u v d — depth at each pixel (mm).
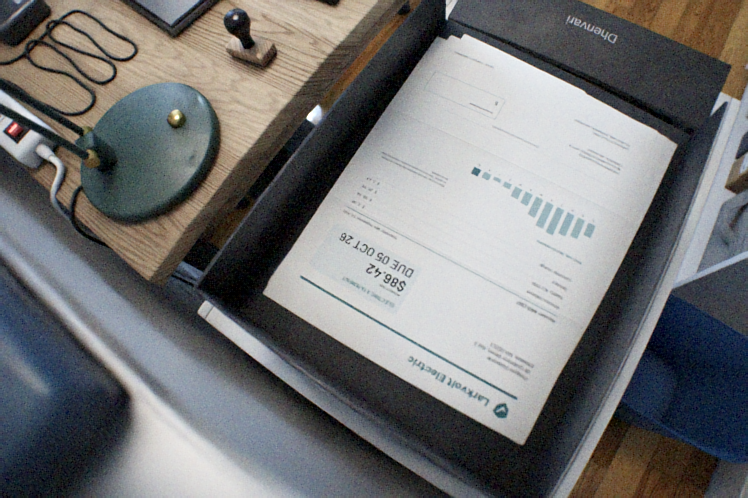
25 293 117
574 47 422
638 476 909
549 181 339
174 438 106
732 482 830
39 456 87
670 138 345
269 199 310
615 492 904
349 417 375
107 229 417
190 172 410
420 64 389
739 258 737
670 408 910
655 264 273
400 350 307
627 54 409
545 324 303
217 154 433
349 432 532
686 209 270
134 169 412
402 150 360
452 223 335
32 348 93
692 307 724
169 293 616
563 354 294
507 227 330
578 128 353
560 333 300
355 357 311
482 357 300
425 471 354
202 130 424
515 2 442
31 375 87
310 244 340
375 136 367
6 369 88
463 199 341
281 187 316
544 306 307
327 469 343
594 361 286
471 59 386
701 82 390
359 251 334
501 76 377
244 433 304
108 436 107
